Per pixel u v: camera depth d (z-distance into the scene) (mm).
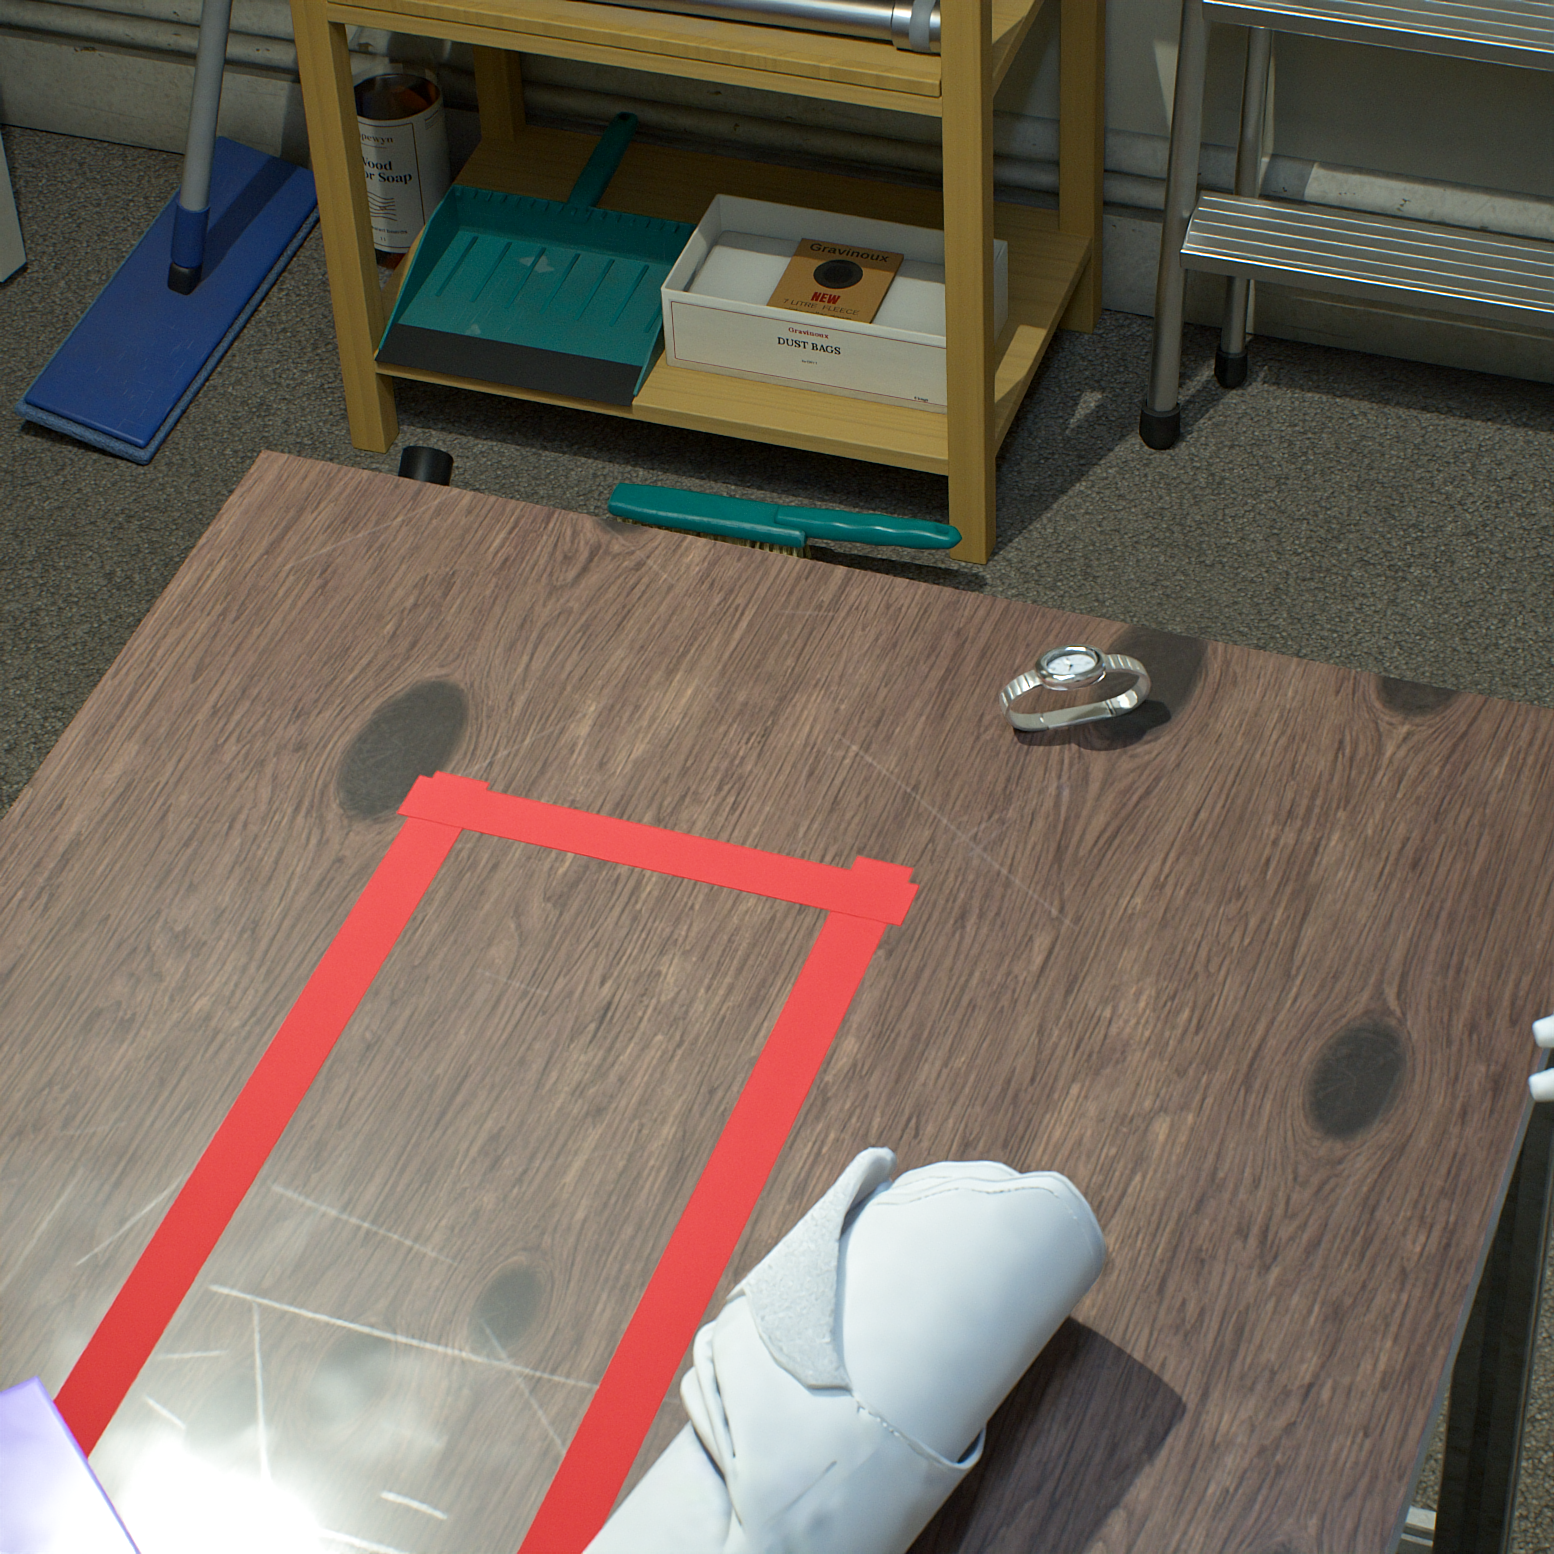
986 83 2986
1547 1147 2054
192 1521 1620
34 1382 1625
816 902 1854
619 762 1926
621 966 1831
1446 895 1843
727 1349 1548
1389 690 1942
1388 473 3343
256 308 3555
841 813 1896
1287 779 1901
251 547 2049
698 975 1825
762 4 3044
